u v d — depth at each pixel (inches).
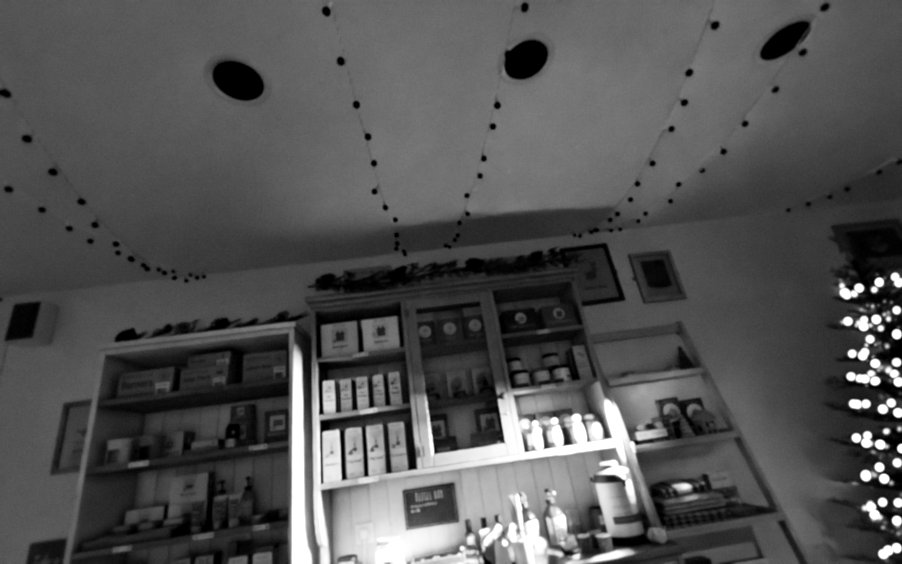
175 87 50.09
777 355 90.80
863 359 73.68
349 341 80.40
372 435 73.62
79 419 81.39
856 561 76.22
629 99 62.03
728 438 76.31
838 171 90.04
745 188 91.38
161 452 71.33
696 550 76.18
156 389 73.51
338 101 55.22
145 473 77.53
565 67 55.12
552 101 60.33
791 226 103.67
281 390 77.91
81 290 92.03
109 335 88.36
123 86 49.06
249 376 75.18
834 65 61.32
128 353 73.87
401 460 72.50
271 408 82.59
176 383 75.30
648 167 78.96
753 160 81.62
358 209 78.77
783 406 86.61
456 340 83.09
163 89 50.12
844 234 102.70
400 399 76.18
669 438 78.43
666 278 96.69
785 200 99.30
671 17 50.45
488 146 67.40
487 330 81.02
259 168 64.91
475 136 64.86
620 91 60.33
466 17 46.97
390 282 82.48
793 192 96.12
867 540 77.58
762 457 82.66
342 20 45.38
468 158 69.47
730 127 71.28
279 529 74.68
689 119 67.97
